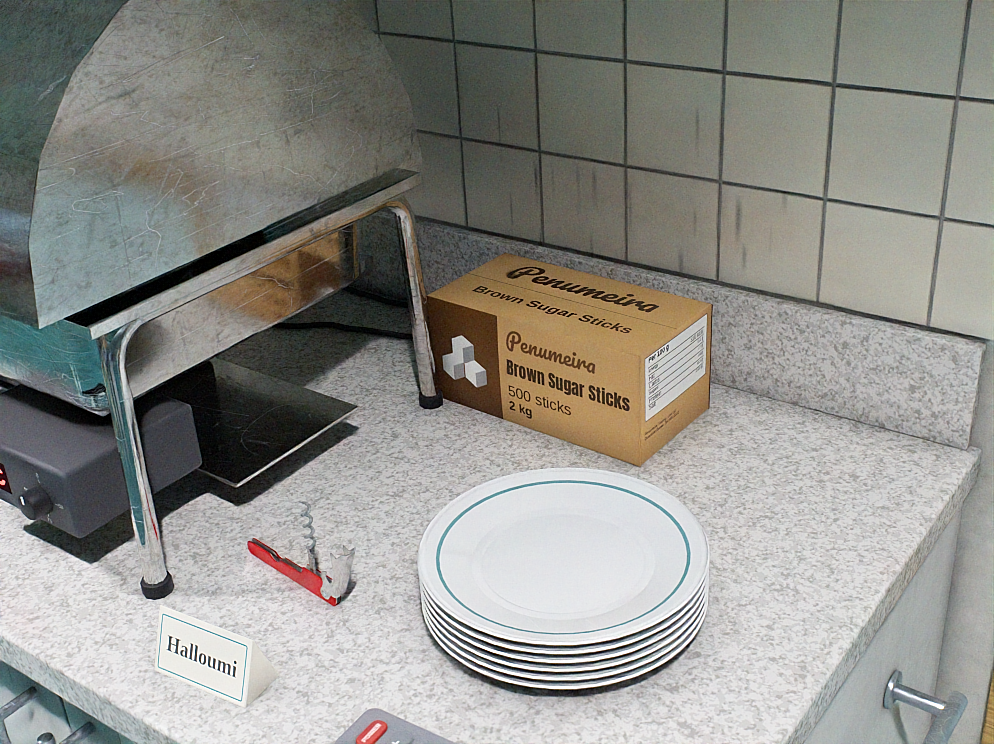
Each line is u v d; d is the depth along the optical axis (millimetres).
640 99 1118
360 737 765
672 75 1088
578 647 788
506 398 1130
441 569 863
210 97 876
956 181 976
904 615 1010
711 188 1112
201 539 1001
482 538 906
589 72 1138
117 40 802
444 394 1185
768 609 885
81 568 975
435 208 1328
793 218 1076
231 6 872
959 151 965
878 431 1092
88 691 857
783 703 801
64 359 905
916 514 978
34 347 924
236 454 1034
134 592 944
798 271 1094
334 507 1032
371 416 1166
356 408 1096
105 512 935
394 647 870
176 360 957
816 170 1043
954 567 1130
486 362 1127
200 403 1117
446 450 1104
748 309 1127
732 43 1041
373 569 952
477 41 1201
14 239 793
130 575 963
